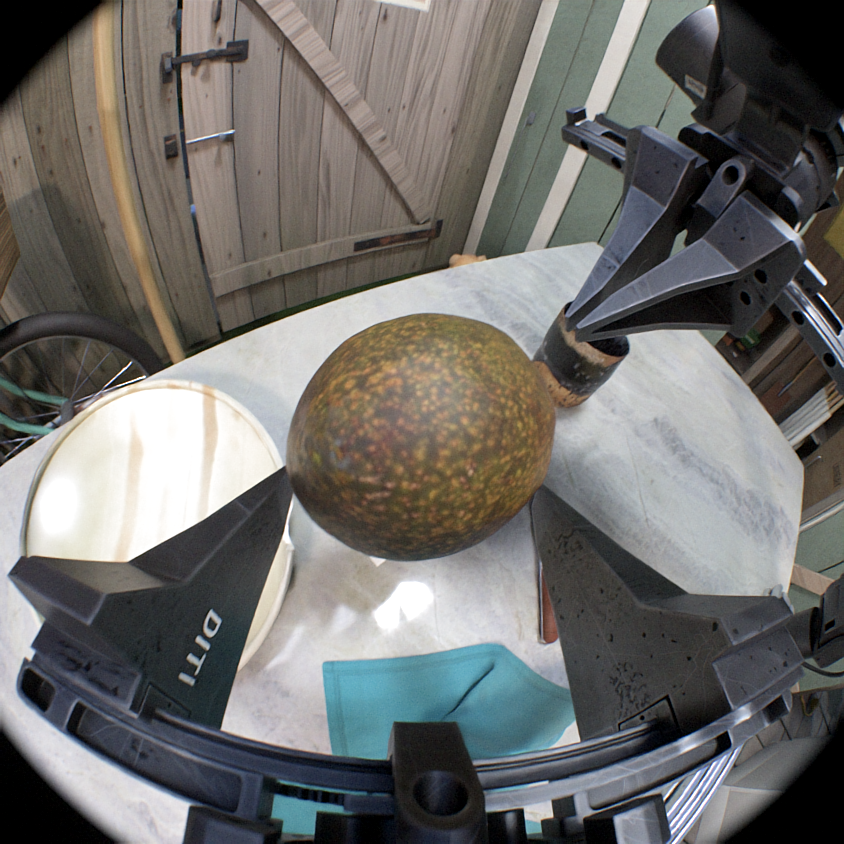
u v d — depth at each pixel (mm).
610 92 720
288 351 351
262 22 438
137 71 359
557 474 328
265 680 187
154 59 362
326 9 481
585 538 83
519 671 218
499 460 75
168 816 91
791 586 714
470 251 1645
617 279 100
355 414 71
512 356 91
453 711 192
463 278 483
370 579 246
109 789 84
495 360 84
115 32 228
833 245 973
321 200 1053
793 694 654
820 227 1007
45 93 218
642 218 90
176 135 578
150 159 581
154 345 1041
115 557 195
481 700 197
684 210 96
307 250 1168
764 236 62
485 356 83
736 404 485
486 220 1486
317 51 581
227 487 241
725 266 75
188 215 794
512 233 1409
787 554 321
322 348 361
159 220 739
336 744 169
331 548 254
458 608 245
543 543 102
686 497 343
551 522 99
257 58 527
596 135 115
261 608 186
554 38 717
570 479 328
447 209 1424
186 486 242
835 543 559
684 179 79
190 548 62
